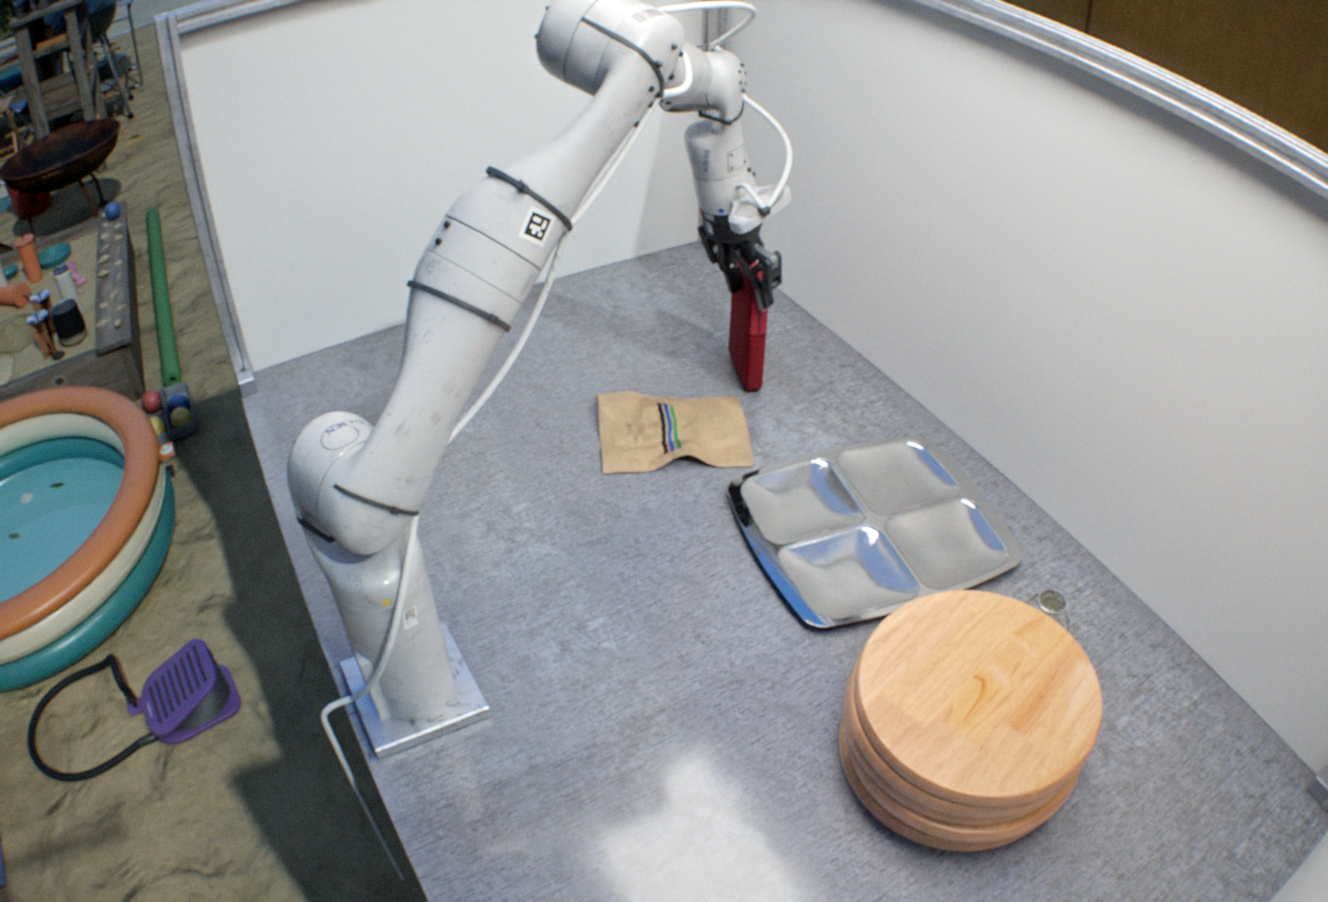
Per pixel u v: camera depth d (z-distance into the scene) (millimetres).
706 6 794
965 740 799
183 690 1818
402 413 721
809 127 1354
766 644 1026
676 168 1601
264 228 1297
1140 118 836
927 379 1316
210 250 1248
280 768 1790
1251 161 731
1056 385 1089
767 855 832
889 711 828
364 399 1365
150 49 6550
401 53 1244
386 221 1396
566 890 806
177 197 3989
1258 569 871
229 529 2324
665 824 860
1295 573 823
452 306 717
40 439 2426
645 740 934
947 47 1045
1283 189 709
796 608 1045
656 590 1087
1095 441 1057
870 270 1350
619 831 855
